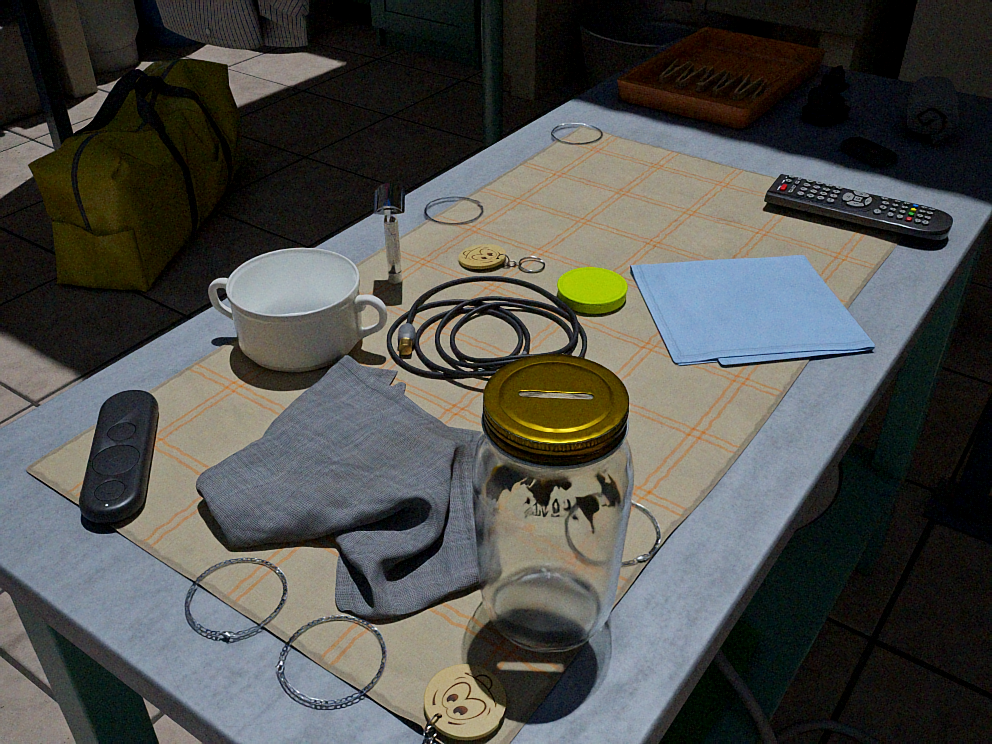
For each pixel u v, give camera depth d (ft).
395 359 2.597
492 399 1.599
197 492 2.201
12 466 2.286
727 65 4.385
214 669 1.829
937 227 3.067
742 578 2.001
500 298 2.817
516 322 2.725
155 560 2.048
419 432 2.284
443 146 10.168
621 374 2.556
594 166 3.578
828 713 4.750
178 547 2.069
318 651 1.855
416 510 2.087
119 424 2.321
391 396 2.429
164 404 2.458
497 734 1.714
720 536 2.095
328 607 1.938
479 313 2.786
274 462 2.225
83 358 7.156
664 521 2.122
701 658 1.855
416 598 1.938
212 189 8.632
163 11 5.420
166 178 7.852
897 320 2.761
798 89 4.198
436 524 2.038
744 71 4.323
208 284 7.979
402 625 1.905
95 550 2.072
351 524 2.045
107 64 11.914
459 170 3.566
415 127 10.575
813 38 10.658
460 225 3.210
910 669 4.957
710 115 3.872
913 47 8.539
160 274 8.110
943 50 8.410
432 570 2.005
